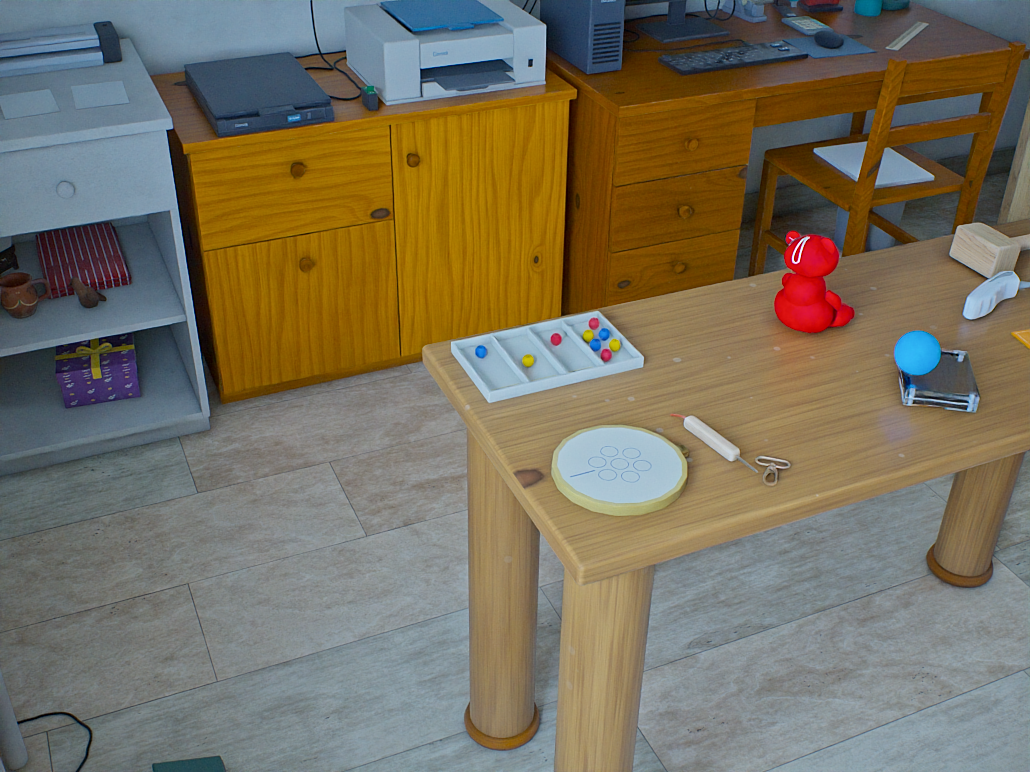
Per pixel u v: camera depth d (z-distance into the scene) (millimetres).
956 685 2296
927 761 2141
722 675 2311
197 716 2203
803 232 3981
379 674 2299
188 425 2939
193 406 2903
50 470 2821
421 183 2896
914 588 2526
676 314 1892
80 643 2352
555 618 2436
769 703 2253
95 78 2647
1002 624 2438
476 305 3155
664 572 2558
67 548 2589
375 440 2946
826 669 2328
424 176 2890
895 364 1776
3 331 2665
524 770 2113
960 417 1661
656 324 1864
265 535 2638
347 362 3080
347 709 2224
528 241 3116
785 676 2311
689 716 2223
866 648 2377
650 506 1469
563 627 1603
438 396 3115
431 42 2776
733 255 3237
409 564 2566
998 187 4332
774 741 2176
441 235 2997
